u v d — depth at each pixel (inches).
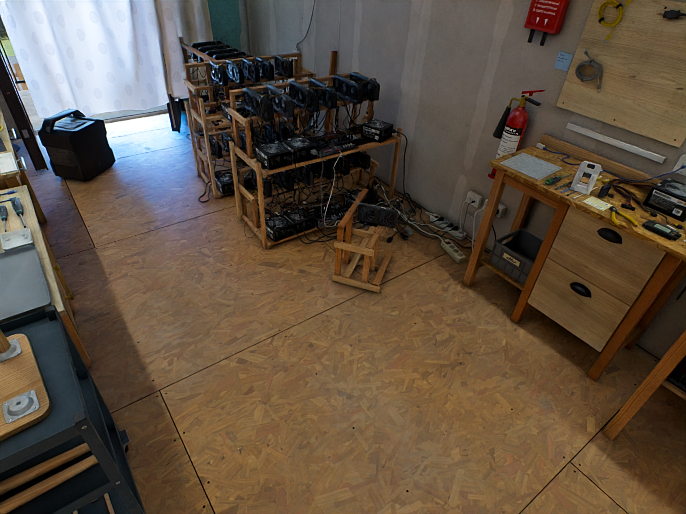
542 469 66.98
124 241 107.50
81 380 53.04
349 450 67.86
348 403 74.47
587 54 76.16
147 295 92.87
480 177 106.31
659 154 73.77
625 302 70.71
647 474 67.17
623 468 67.74
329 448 67.96
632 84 73.03
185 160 144.08
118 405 72.04
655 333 84.43
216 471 64.31
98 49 143.83
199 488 62.29
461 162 109.60
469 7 93.40
